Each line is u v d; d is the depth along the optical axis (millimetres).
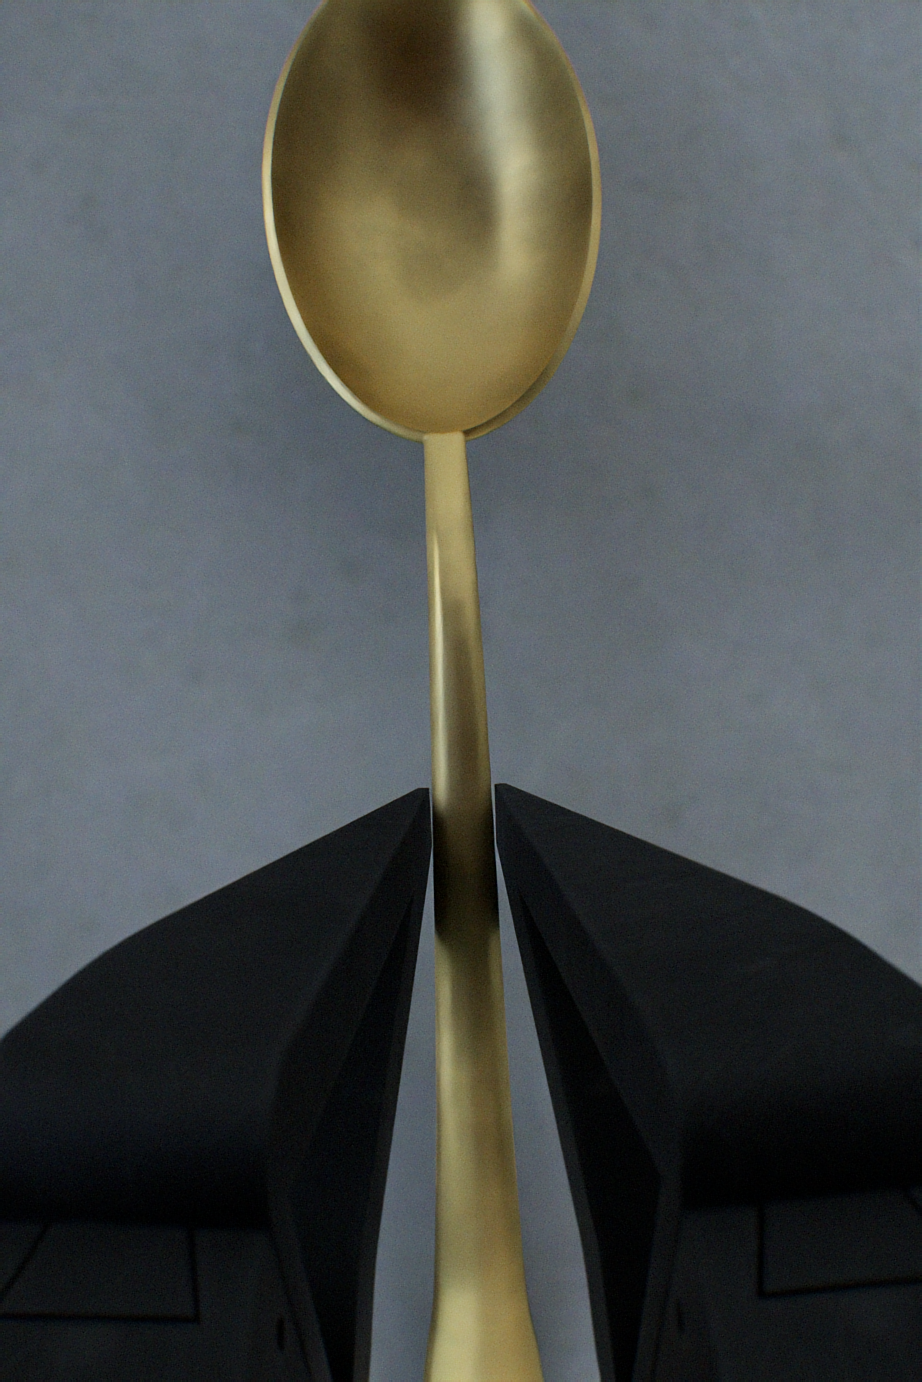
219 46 157
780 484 153
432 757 120
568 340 135
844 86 163
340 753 145
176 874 142
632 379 154
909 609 152
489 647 148
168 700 144
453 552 123
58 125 154
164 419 149
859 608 152
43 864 141
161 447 149
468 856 119
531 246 147
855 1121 54
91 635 145
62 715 143
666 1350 59
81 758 143
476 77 149
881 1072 55
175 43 157
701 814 147
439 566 123
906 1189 54
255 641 146
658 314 156
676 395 154
